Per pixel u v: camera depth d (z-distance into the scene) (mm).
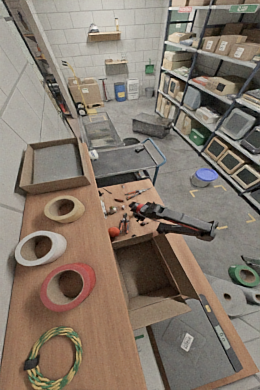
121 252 815
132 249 823
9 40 826
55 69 2633
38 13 2598
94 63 3429
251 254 1541
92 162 1322
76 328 278
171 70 2566
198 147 2544
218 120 2156
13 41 886
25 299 308
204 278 729
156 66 3758
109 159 1341
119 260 789
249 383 527
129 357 252
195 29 2326
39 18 2650
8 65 703
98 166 1286
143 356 570
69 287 319
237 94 1565
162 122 2707
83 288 280
